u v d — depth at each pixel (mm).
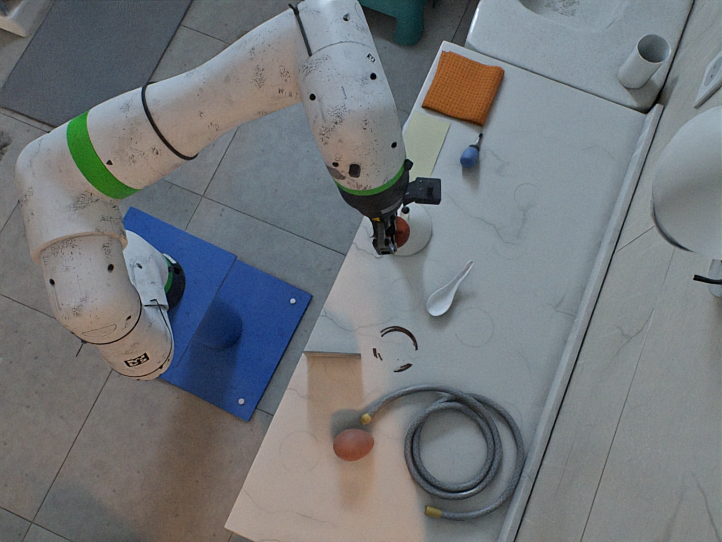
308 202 2222
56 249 801
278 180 2243
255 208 2217
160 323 1107
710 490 588
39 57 2354
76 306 782
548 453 1121
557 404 1160
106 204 842
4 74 2349
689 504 613
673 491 652
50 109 2300
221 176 2247
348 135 667
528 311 1253
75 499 1983
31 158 822
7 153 2271
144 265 1223
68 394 2062
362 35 720
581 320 1198
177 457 2013
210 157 2265
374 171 733
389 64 2354
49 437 2029
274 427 1200
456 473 1179
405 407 1208
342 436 1147
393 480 1176
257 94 761
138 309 896
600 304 1180
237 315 2063
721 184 510
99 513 1973
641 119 1354
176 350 1407
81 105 2308
